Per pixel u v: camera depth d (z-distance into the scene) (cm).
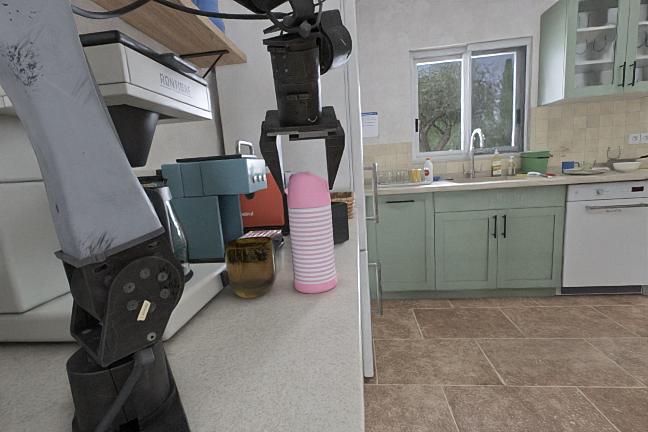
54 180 20.3
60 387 30.4
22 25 17.5
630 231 214.0
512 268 229.3
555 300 228.3
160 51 104.8
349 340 34.9
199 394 28.0
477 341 184.9
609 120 256.5
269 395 27.3
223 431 23.8
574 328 191.1
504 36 255.4
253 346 35.1
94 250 20.6
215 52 114.2
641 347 168.8
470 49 262.3
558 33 229.8
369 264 148.9
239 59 124.7
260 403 26.4
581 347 172.5
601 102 254.9
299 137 42.2
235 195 77.4
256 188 68.6
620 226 214.2
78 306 25.2
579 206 214.9
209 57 120.3
